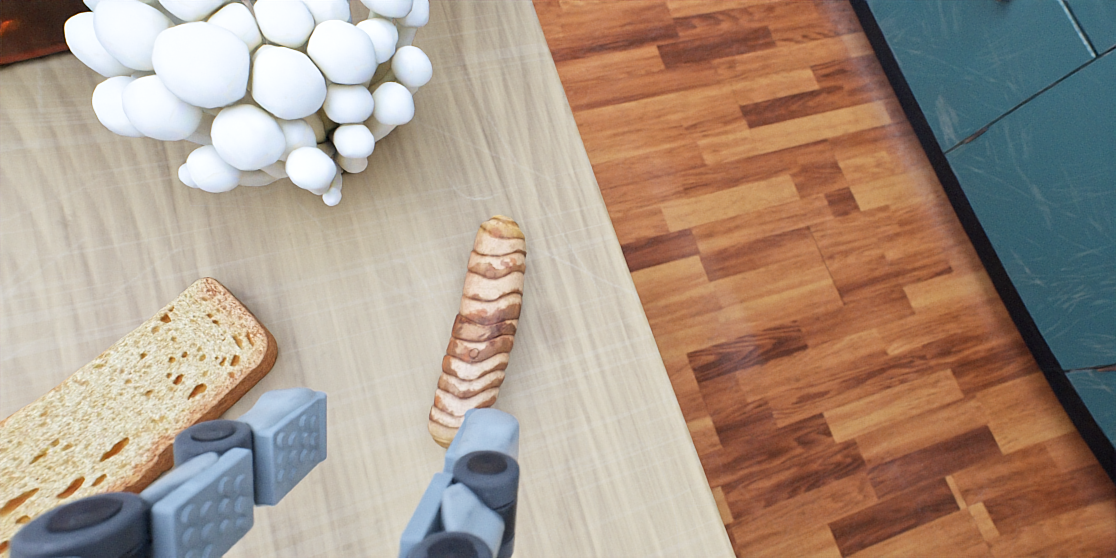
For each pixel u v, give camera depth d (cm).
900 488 123.8
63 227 22.3
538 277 25.0
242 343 20.9
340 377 22.5
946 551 121.7
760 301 130.2
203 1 17.0
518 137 26.7
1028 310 128.6
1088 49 109.7
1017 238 126.7
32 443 19.1
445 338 23.6
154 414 19.8
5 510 18.7
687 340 124.7
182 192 23.4
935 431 128.8
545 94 27.5
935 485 125.3
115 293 22.0
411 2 20.3
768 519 117.1
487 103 26.9
